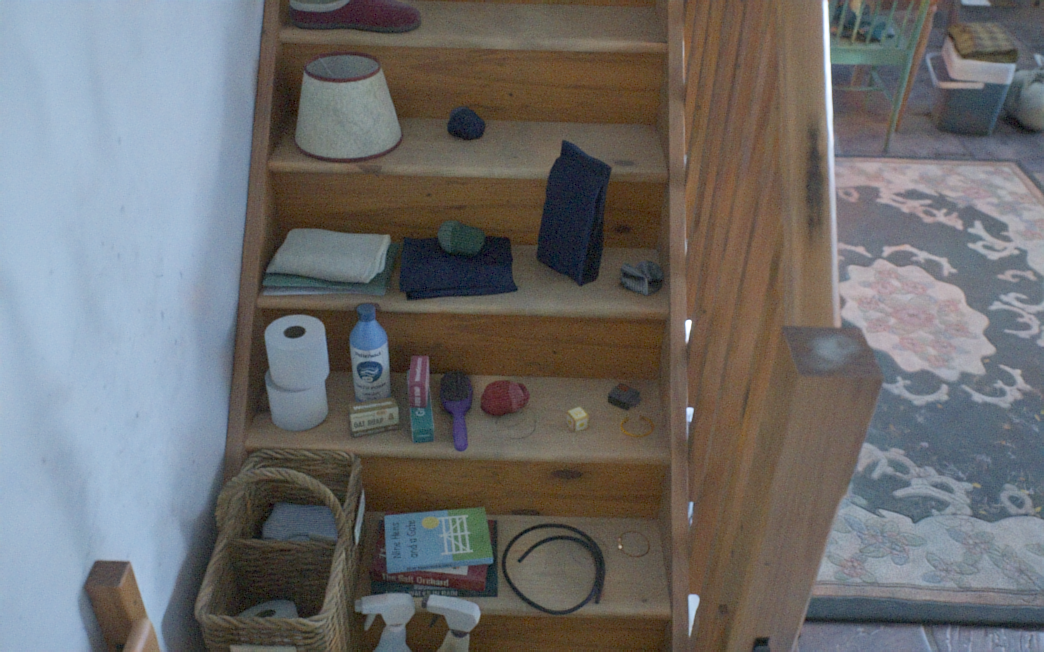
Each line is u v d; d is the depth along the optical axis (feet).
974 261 11.563
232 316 6.084
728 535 5.063
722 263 5.172
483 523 6.100
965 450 8.883
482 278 6.294
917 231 12.109
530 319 6.369
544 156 6.590
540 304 6.269
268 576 5.642
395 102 6.970
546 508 6.424
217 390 5.815
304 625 4.960
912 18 18.907
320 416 6.200
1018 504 8.347
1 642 3.391
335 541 5.887
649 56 6.741
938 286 11.101
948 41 14.726
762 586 3.966
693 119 6.140
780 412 3.521
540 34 6.712
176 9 4.944
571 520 6.443
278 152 6.538
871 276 11.239
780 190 4.349
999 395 9.537
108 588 4.031
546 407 6.404
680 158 6.409
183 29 5.055
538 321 6.378
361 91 6.293
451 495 6.362
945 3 15.298
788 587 3.968
